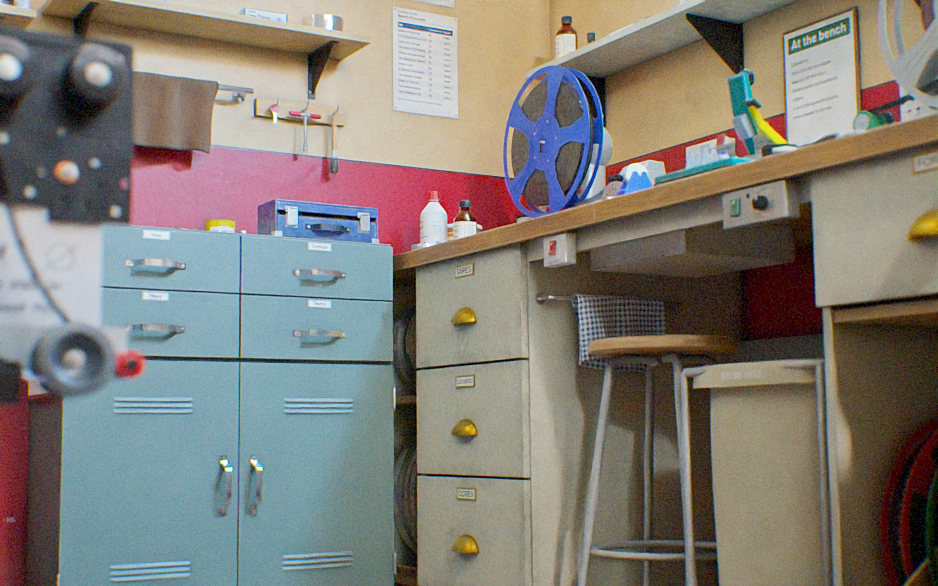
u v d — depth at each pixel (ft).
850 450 6.771
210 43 11.020
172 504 9.464
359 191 11.610
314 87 11.401
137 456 9.367
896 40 7.736
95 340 4.010
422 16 12.116
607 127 11.976
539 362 9.258
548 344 9.313
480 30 12.448
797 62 9.893
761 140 7.794
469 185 12.211
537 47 12.774
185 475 9.535
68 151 4.181
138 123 10.377
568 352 9.395
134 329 9.420
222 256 9.848
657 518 9.661
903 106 8.880
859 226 6.584
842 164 6.632
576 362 9.423
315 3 11.569
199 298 9.723
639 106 11.582
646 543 9.220
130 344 9.422
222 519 9.646
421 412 10.414
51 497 9.261
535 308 9.286
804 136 9.793
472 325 9.799
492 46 12.501
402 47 11.972
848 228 6.646
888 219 6.426
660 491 9.700
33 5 10.286
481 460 9.596
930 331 7.178
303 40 11.056
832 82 9.576
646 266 9.113
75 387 3.959
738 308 10.278
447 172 12.101
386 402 10.438
